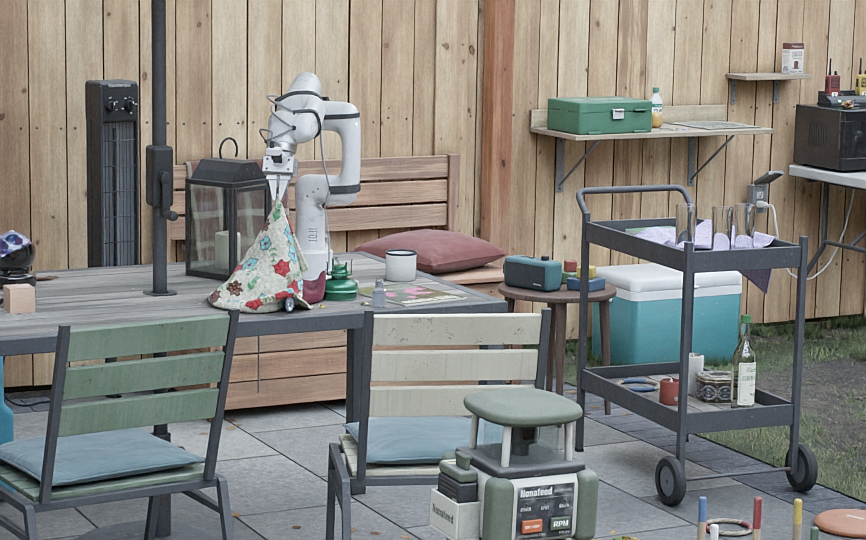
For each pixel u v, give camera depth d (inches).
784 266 237.08
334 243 303.02
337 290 203.44
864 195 347.04
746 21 330.38
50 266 283.62
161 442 182.95
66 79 280.60
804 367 313.88
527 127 314.92
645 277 308.67
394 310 199.30
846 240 346.75
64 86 280.53
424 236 292.01
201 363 173.60
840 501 239.19
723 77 330.05
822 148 327.94
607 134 304.92
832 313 347.84
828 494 242.08
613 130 305.69
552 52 314.87
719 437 264.98
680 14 324.47
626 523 228.68
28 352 183.04
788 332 336.98
